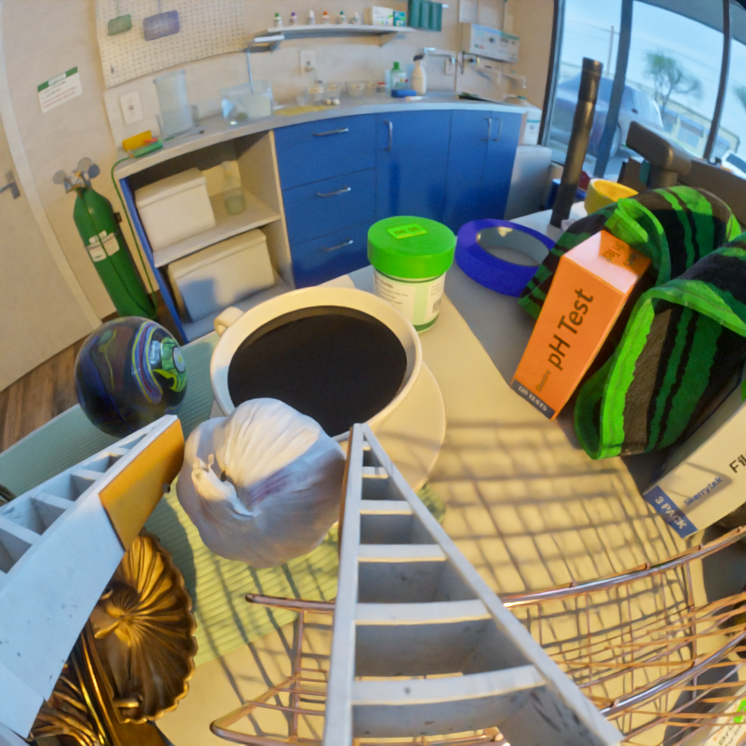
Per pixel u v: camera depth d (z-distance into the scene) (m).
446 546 0.054
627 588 0.141
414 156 1.427
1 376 1.353
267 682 0.130
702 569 0.141
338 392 0.167
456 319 0.290
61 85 0.708
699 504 0.141
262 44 1.112
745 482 0.108
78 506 0.054
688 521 0.151
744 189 0.262
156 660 0.118
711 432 0.130
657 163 0.290
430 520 0.060
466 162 1.608
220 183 1.530
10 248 1.052
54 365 1.516
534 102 1.902
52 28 0.458
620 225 0.171
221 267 1.407
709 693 0.078
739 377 0.127
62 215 1.121
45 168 0.921
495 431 0.222
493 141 1.590
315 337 0.190
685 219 0.191
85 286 1.420
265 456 0.084
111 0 0.534
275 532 0.081
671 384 0.162
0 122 0.628
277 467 0.084
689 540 0.157
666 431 0.175
